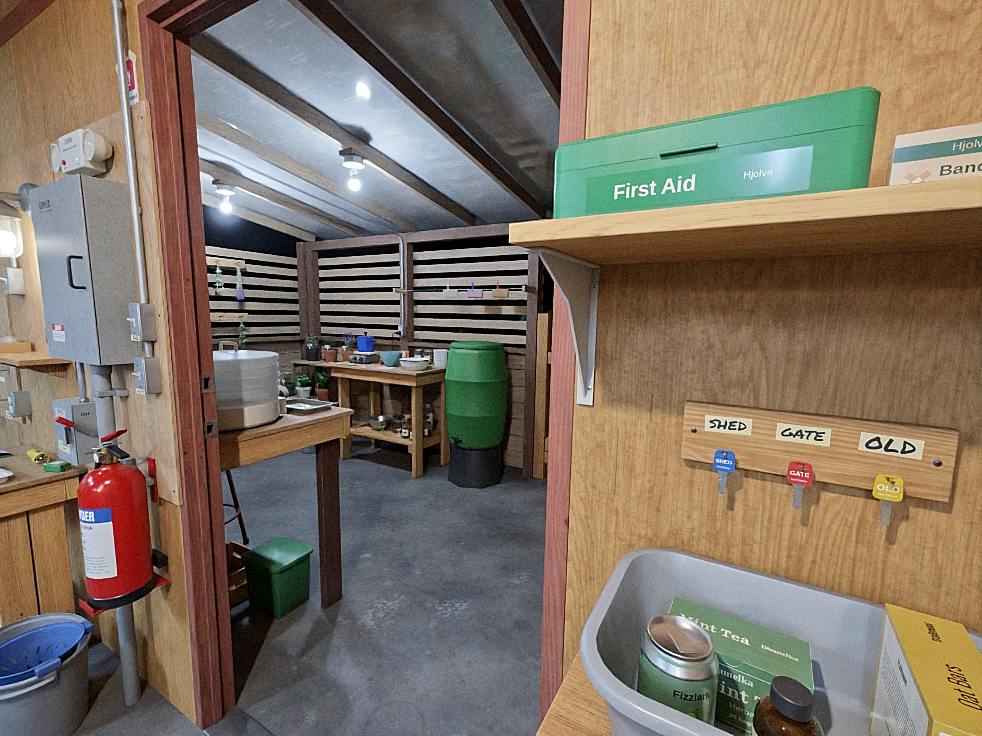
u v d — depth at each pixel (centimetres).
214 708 139.2
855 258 47.3
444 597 203.4
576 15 59.0
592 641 40.9
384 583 213.1
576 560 67.5
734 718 44.1
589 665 38.3
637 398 60.3
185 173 121.0
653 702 34.7
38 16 141.1
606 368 62.0
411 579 216.6
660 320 57.7
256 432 154.9
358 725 140.4
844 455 48.1
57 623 143.4
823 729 44.4
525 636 179.9
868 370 47.8
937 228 33.2
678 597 55.7
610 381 61.9
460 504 302.1
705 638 39.9
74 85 134.2
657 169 38.4
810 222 31.7
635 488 61.8
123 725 139.7
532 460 353.2
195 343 125.4
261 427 161.5
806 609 49.4
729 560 56.7
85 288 119.3
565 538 68.1
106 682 155.5
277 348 453.2
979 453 44.2
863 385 48.1
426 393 412.1
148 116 114.3
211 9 105.6
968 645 37.2
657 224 36.2
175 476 127.0
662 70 54.6
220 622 139.7
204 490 130.9
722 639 46.0
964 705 31.5
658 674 38.0
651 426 59.8
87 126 130.4
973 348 43.6
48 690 128.8
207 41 183.0
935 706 31.3
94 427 144.5
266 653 169.0
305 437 172.8
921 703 32.4
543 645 72.2
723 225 33.8
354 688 154.0
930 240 38.2
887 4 44.1
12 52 154.5
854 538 50.0
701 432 55.1
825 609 48.6
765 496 53.9
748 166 35.1
